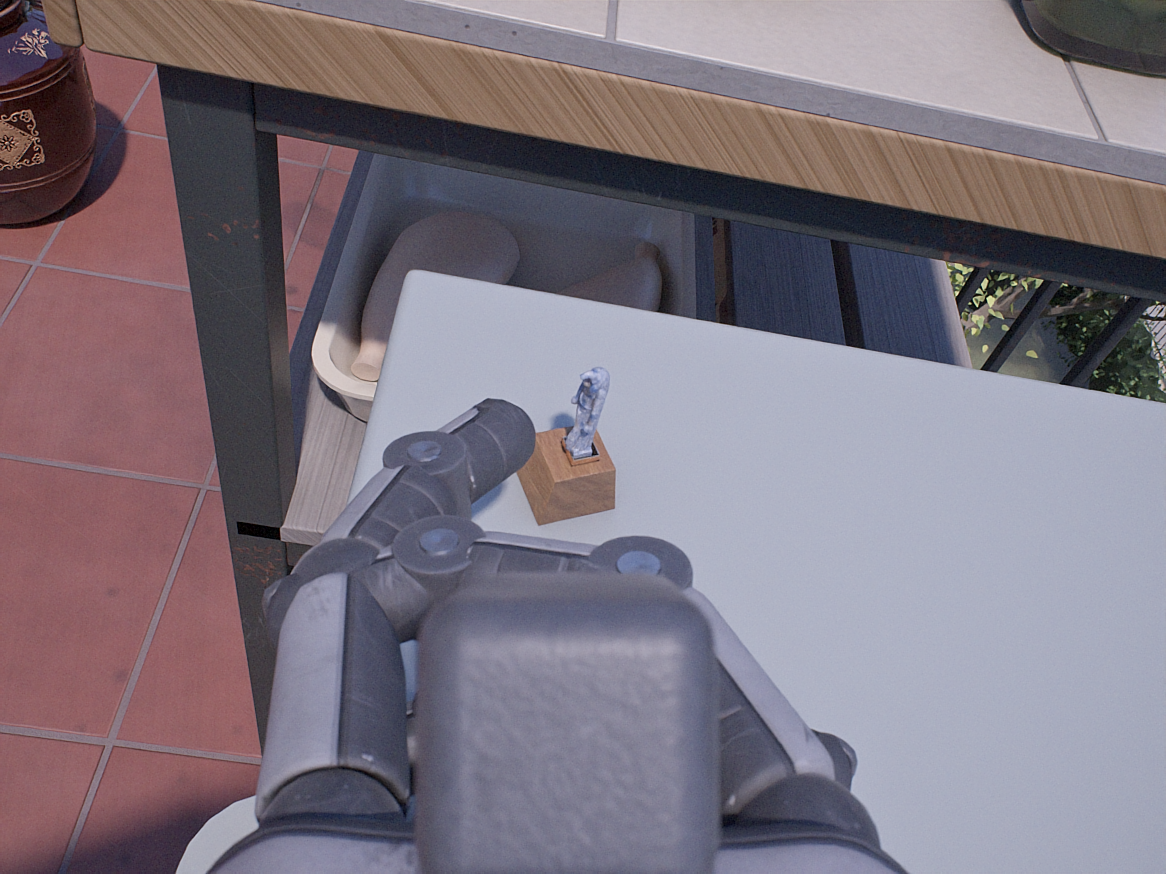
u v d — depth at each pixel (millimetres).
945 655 264
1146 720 263
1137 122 381
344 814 123
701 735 58
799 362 324
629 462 285
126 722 1060
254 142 404
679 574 162
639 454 287
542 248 804
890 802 236
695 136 375
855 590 272
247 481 577
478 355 300
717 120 369
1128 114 384
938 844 231
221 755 1059
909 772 241
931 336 833
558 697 58
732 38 365
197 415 1321
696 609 60
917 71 374
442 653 58
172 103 391
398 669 151
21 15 1305
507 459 206
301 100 389
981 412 325
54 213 1474
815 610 265
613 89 362
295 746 132
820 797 125
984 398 329
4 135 1314
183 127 399
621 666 58
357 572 164
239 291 465
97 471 1243
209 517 1230
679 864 57
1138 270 428
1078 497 309
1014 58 395
